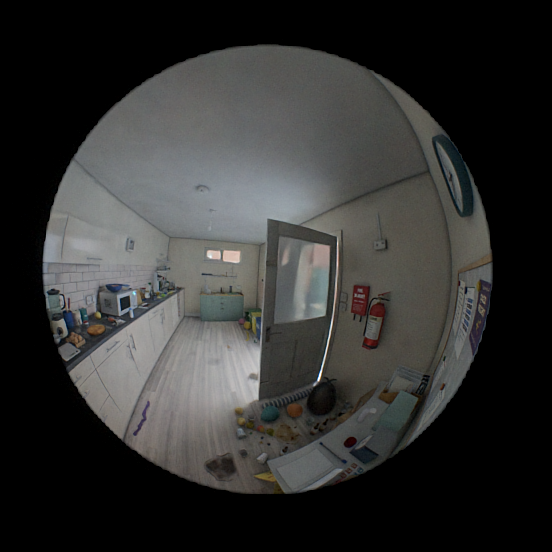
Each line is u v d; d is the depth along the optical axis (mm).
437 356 259
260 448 458
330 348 1365
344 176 874
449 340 159
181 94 184
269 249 1131
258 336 2746
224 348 2214
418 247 596
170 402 744
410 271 667
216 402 966
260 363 1102
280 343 1192
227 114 401
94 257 544
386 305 848
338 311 1375
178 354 1690
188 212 1790
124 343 712
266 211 1830
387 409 179
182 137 498
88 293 573
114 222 968
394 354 658
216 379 1361
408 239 677
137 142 364
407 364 512
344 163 723
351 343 1122
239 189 1271
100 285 793
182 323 2950
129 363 685
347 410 786
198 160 769
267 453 405
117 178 591
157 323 1615
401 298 723
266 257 1121
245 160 834
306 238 1278
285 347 1215
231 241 3999
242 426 700
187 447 303
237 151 729
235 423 726
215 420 714
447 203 219
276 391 1175
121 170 529
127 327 829
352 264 1251
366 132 382
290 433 628
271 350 1147
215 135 552
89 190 375
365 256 1101
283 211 1793
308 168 879
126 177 649
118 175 563
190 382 1173
